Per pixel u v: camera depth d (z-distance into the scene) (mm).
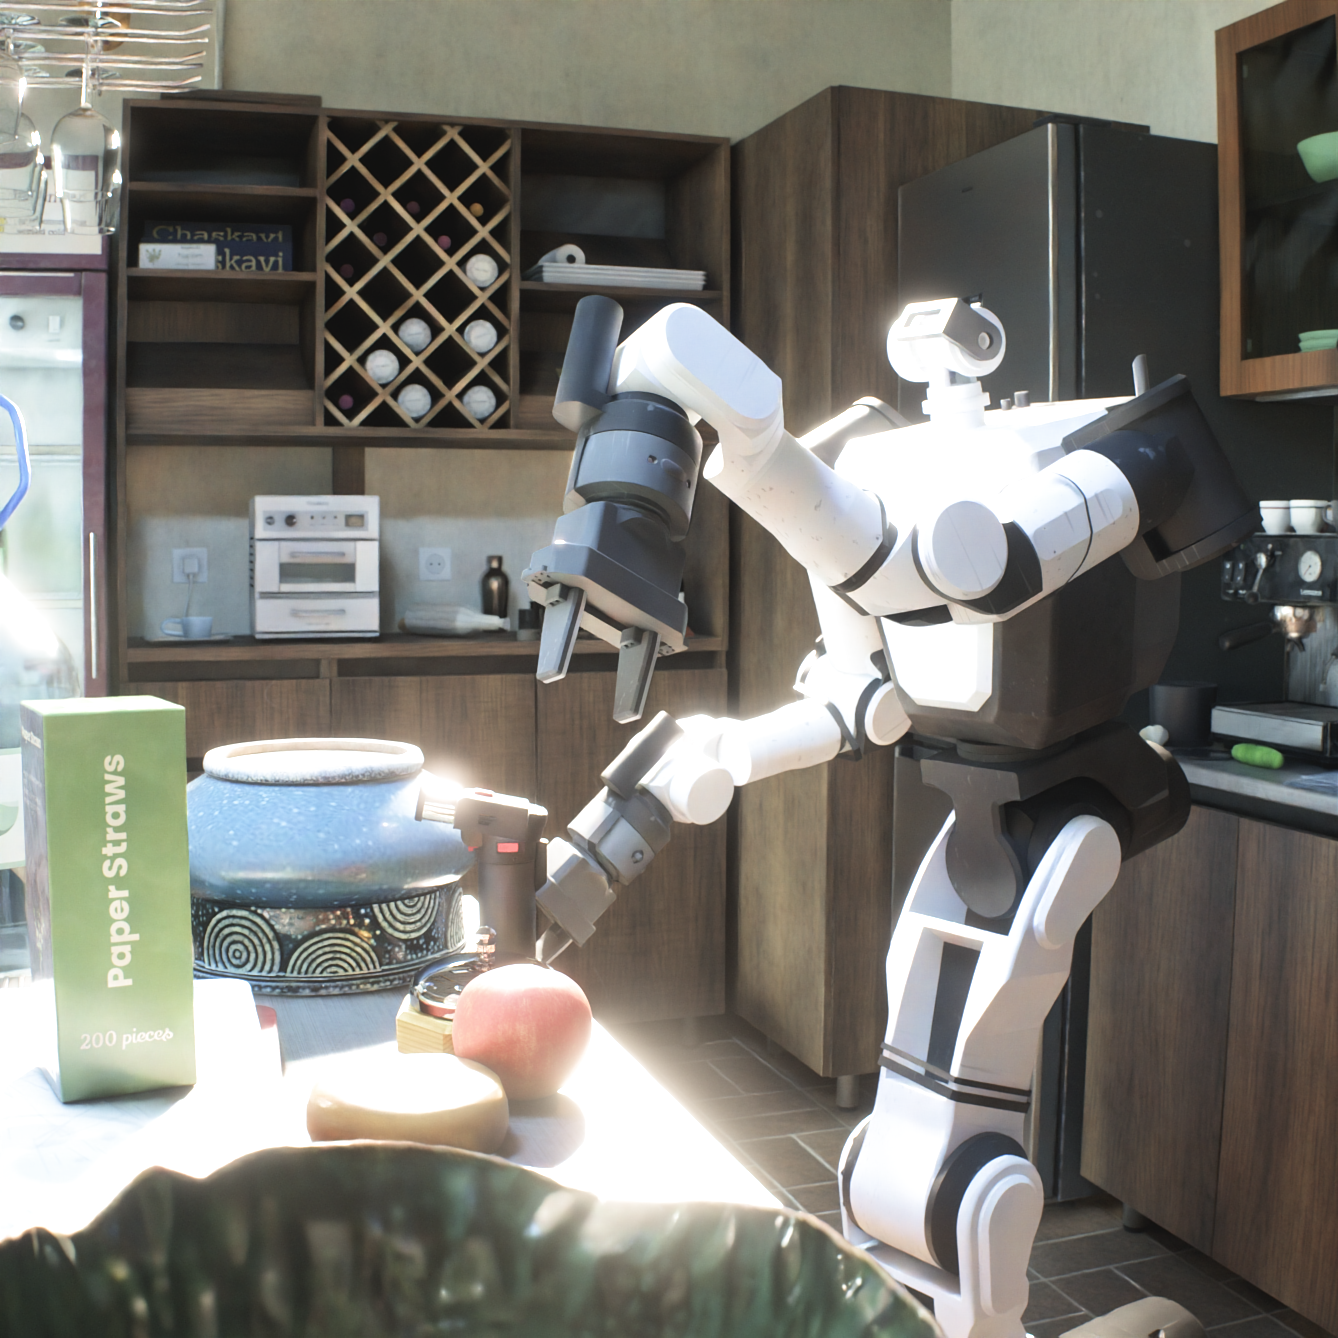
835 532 1184
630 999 3836
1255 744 2513
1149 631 1560
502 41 4042
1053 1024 2886
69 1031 810
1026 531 1245
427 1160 539
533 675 3709
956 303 1436
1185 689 2733
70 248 3163
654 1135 886
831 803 3408
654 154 3876
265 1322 495
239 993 1030
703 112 4226
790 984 3605
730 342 1140
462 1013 931
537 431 3676
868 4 4356
